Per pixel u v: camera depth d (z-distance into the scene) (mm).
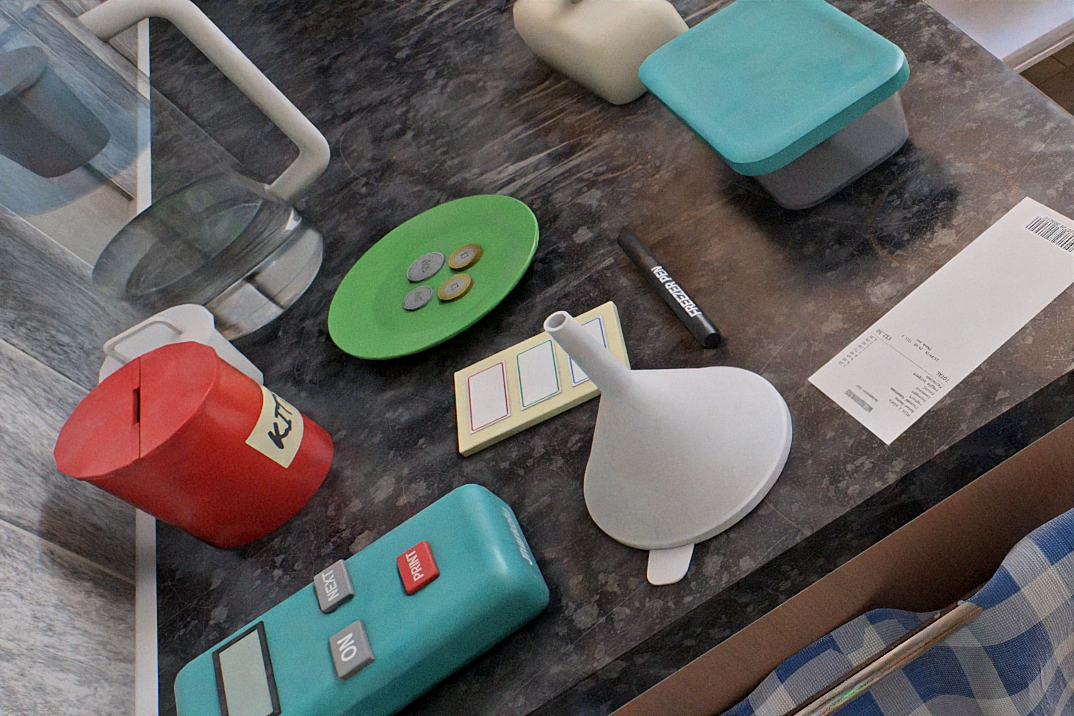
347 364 704
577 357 492
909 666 595
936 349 578
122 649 574
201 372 588
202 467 579
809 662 585
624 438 522
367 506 616
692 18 874
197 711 502
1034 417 557
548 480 592
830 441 558
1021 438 562
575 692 509
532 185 780
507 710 506
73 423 589
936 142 691
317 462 637
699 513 532
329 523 615
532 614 525
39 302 700
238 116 975
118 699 550
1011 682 576
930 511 562
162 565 629
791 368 598
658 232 707
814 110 640
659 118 793
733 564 525
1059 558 553
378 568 530
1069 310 572
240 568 611
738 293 648
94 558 598
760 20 721
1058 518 567
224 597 600
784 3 727
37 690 510
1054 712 627
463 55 937
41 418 632
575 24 801
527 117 842
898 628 583
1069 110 2096
